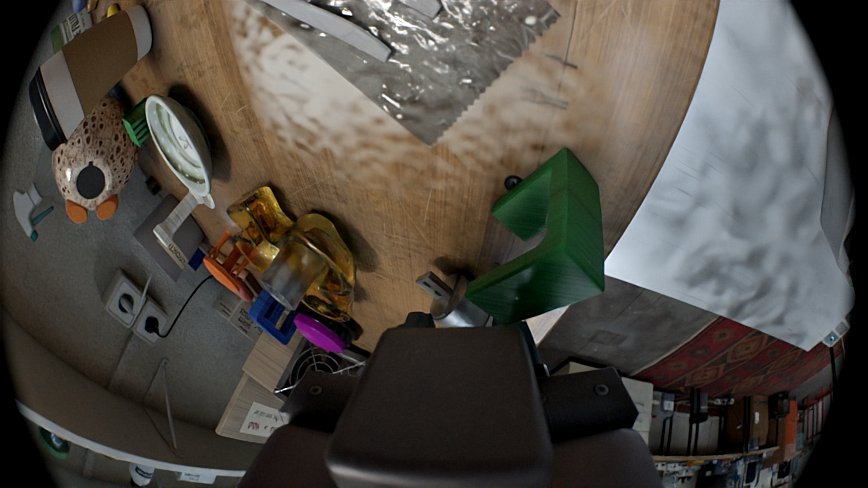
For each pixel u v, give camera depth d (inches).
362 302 10.13
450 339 2.14
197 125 5.62
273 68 3.96
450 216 5.17
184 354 20.54
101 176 6.01
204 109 5.47
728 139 3.68
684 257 6.67
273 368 15.79
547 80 2.79
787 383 34.38
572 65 2.51
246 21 3.30
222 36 3.62
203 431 21.71
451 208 5.01
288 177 6.24
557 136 3.26
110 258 11.82
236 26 3.40
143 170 12.53
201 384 22.95
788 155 2.36
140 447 9.27
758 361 40.33
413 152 4.42
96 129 5.00
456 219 5.17
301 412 2.46
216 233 12.70
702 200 5.16
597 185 3.38
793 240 3.24
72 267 8.14
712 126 3.81
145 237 10.35
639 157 2.87
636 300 51.62
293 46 3.55
